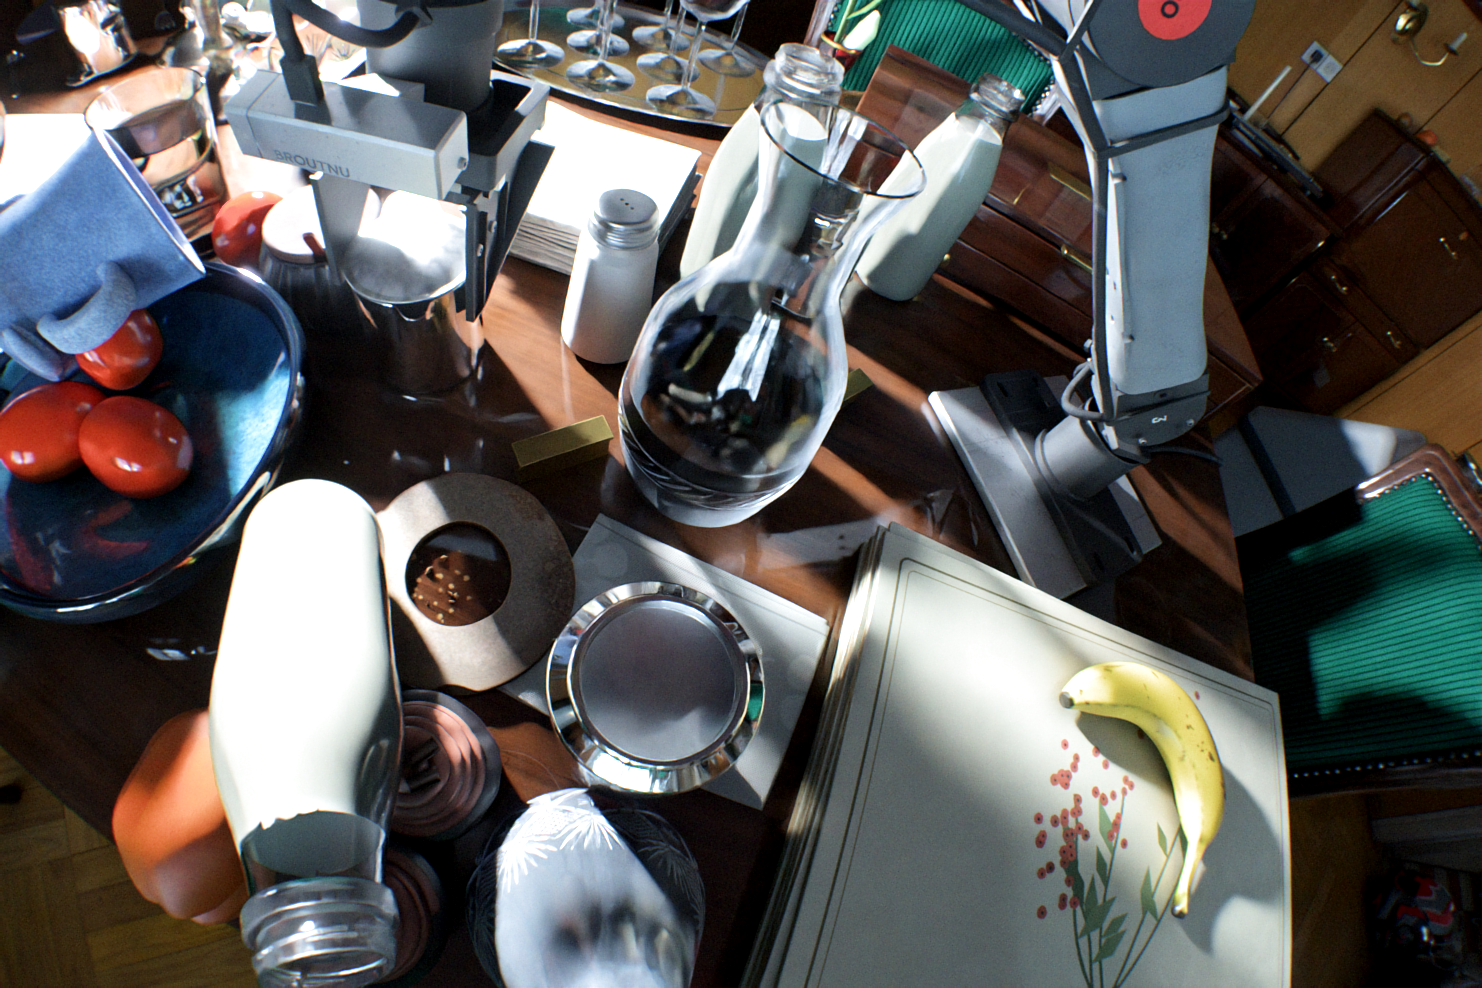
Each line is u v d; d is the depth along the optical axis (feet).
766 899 0.791
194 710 0.558
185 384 0.872
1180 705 0.914
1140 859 0.843
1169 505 1.554
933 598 1.023
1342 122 4.878
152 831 0.435
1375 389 6.024
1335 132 5.010
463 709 0.736
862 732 0.863
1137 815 0.890
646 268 1.050
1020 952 0.718
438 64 0.627
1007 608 1.055
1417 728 1.260
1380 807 4.041
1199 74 0.473
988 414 1.443
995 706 0.942
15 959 1.408
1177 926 0.782
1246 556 2.316
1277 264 5.315
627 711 0.526
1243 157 4.664
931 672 0.947
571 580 0.959
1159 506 1.535
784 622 1.031
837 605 1.097
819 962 0.664
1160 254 0.739
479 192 0.771
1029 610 1.067
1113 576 1.245
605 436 1.052
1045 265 1.596
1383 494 1.766
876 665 0.929
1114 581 1.328
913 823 0.803
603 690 0.528
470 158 0.695
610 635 0.554
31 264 0.538
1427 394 5.154
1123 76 0.500
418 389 1.054
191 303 0.898
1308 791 1.541
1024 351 1.700
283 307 0.876
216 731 0.422
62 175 0.554
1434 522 1.496
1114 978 0.713
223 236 0.984
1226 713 1.070
